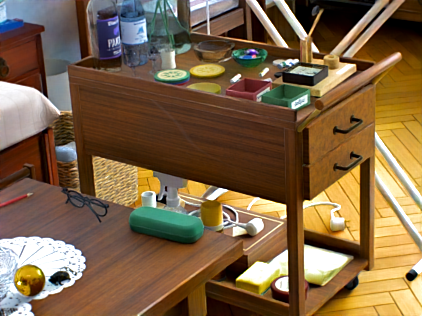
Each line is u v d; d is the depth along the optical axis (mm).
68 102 3935
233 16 3966
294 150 2430
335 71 2631
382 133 3905
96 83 2724
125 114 2707
